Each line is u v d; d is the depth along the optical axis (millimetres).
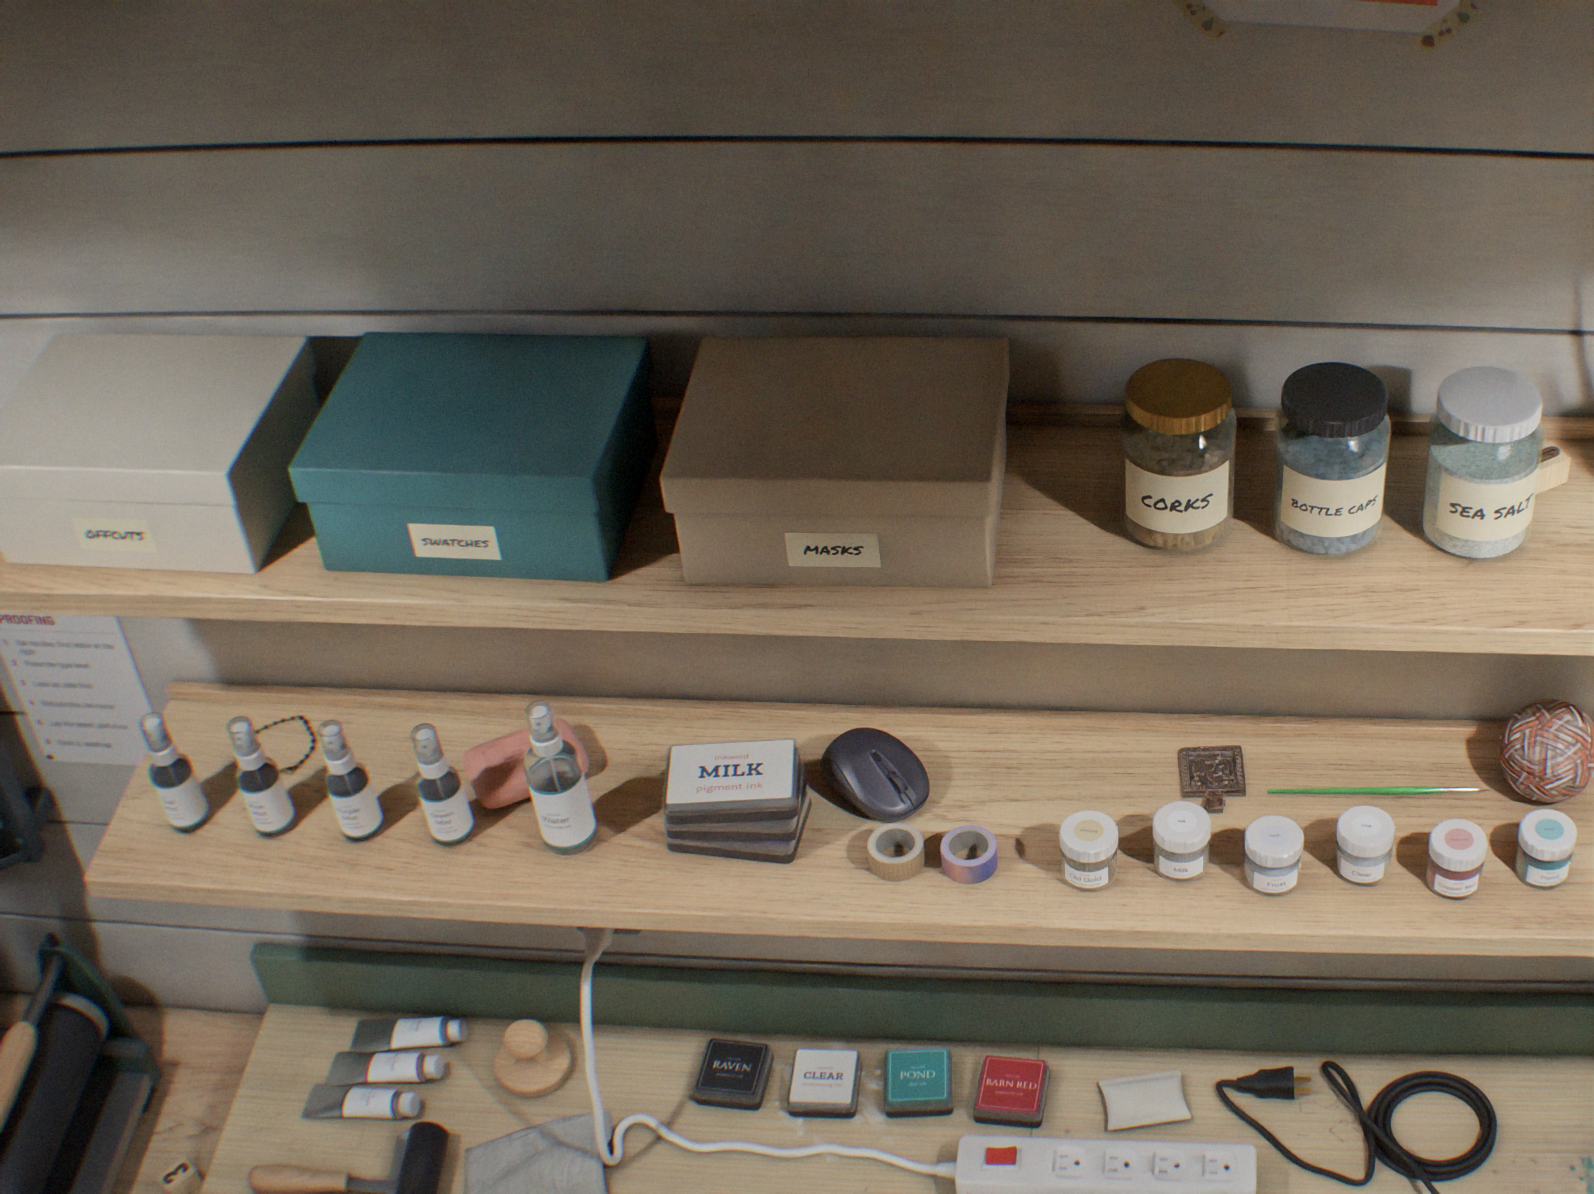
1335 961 1965
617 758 1744
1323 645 1423
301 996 2040
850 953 1985
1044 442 1559
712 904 1628
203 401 1452
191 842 1669
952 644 1733
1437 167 1440
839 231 1491
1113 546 1471
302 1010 2045
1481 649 1420
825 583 1440
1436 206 1459
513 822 1690
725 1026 2031
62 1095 1854
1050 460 1543
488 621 1439
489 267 1518
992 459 1395
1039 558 1462
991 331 1540
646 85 1421
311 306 1544
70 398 1458
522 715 1782
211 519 1422
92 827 1929
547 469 1389
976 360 1477
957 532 1409
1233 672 1740
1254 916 1620
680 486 1385
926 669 1752
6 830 1848
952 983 1993
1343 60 1392
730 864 1659
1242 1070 2003
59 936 2038
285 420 1477
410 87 1426
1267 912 1623
